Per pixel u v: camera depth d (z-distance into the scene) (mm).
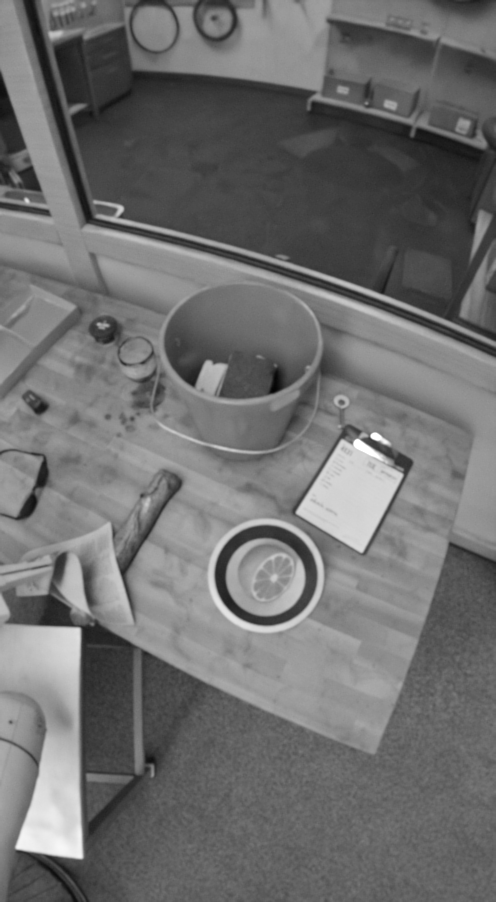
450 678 1375
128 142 3064
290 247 2368
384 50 2853
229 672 699
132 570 777
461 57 2614
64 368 984
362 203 2611
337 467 867
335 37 2914
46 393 953
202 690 1375
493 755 1236
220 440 781
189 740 1297
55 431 908
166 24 3304
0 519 816
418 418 924
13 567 583
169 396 946
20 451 847
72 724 694
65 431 907
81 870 1065
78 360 994
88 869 1069
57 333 1010
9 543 795
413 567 779
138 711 1166
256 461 877
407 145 3096
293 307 719
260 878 1076
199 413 709
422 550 793
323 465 870
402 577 771
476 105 2915
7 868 329
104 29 2858
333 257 2333
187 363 795
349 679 691
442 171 2905
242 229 2446
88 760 1251
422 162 2956
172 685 1381
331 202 2603
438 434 906
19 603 1492
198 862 1101
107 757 1260
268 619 689
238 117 3271
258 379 737
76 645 761
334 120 3280
